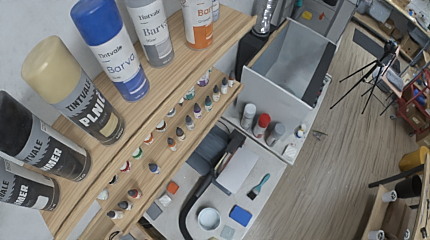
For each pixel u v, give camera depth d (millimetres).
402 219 1157
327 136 1983
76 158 247
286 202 1677
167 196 886
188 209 842
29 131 155
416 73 1793
